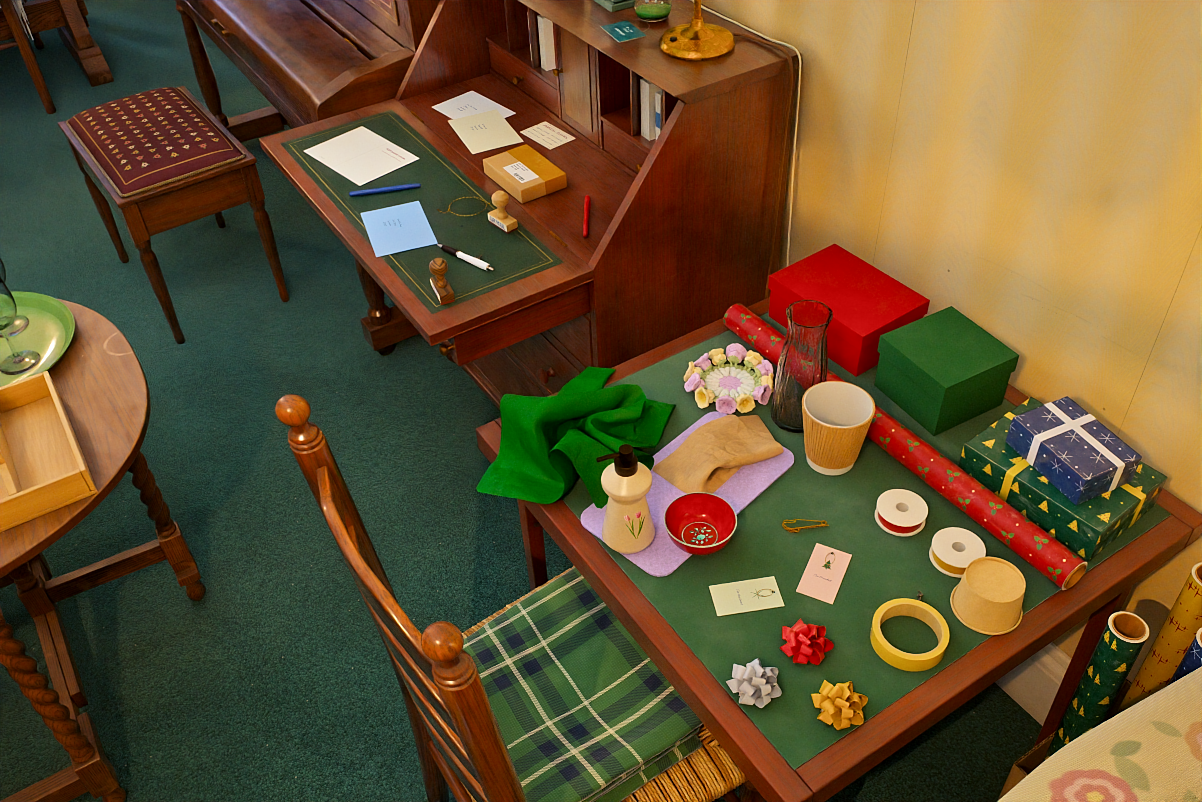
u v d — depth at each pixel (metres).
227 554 2.387
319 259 3.269
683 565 1.438
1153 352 1.485
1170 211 1.378
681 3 2.010
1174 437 1.511
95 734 1.915
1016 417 1.474
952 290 1.776
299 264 3.252
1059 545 1.381
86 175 3.081
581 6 2.017
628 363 1.763
